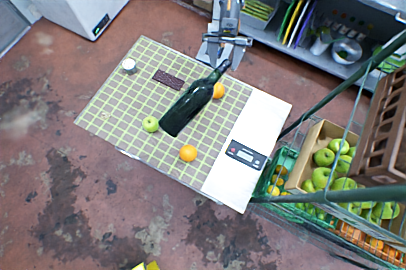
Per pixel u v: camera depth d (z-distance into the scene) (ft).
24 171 5.812
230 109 3.467
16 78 6.592
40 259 5.234
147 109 3.412
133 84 3.529
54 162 5.911
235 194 3.092
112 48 7.032
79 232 5.436
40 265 5.198
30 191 5.672
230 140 3.197
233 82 3.611
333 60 6.202
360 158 1.578
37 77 6.629
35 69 6.705
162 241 5.449
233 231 5.580
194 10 7.066
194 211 5.684
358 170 1.532
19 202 5.585
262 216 5.183
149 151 3.219
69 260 5.251
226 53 3.872
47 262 5.221
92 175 5.850
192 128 3.349
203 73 3.639
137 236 5.460
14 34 6.849
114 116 3.357
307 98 6.781
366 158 1.514
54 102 6.415
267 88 6.828
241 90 3.574
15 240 5.331
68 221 5.499
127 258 5.310
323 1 6.403
